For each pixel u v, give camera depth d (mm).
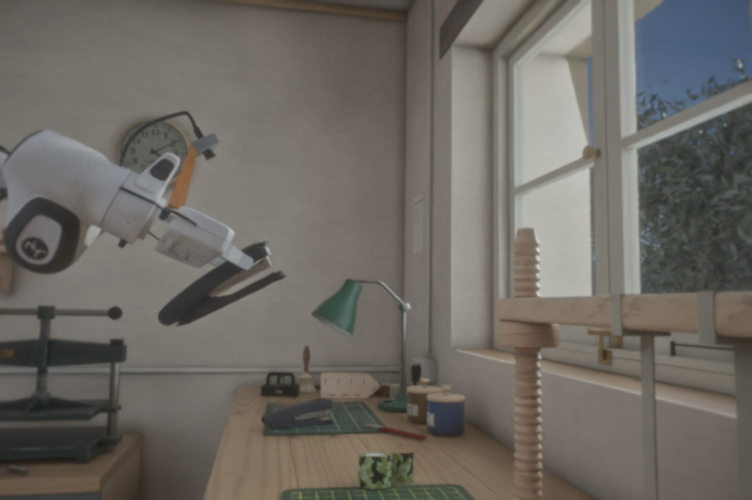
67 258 765
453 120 1780
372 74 2375
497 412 1368
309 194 2286
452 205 1756
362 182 2329
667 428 798
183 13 2256
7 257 2025
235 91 2267
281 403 1717
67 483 1543
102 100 2174
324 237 2282
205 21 2269
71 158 731
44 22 2160
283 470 1079
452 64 1795
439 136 1901
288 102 2302
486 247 1765
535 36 1603
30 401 1774
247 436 1351
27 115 2122
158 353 2135
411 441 1327
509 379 1308
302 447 1255
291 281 2245
